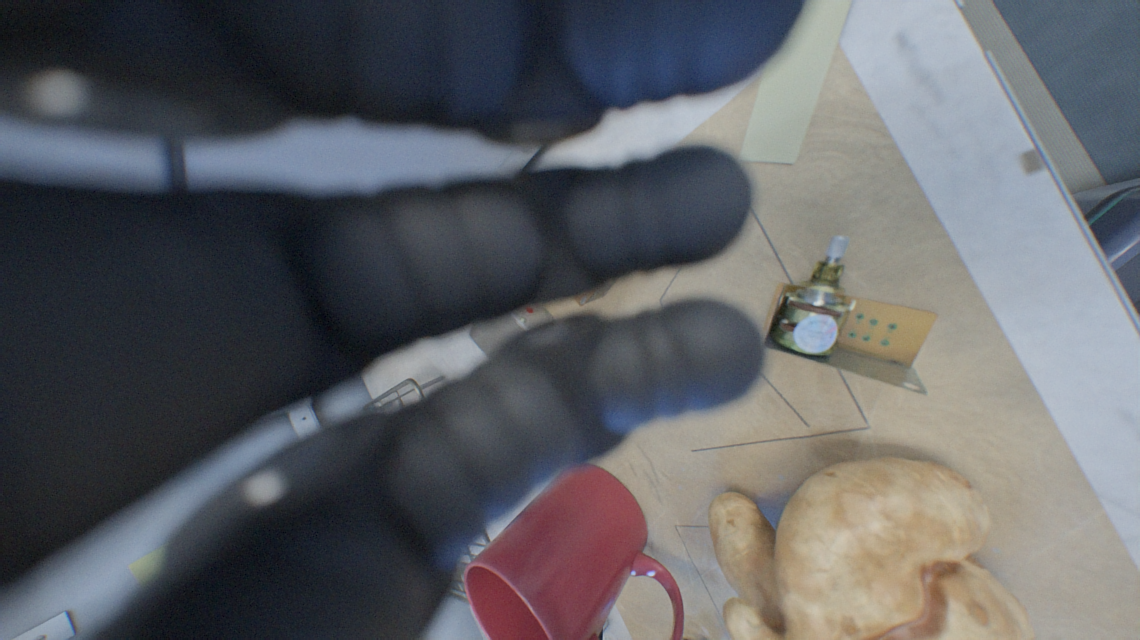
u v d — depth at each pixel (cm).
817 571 11.9
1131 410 10.5
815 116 13.0
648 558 22.2
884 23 11.5
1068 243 10.4
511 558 18.4
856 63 12.1
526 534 19.8
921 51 11.1
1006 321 11.6
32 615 28.6
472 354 31.4
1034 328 11.2
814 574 12.0
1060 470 11.6
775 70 13.3
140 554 33.2
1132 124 50.1
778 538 13.4
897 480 12.0
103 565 31.6
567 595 17.6
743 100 14.2
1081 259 10.4
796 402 16.0
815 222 13.9
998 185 10.9
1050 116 54.0
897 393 13.7
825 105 12.8
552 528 20.1
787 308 13.3
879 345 13.5
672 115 16.1
